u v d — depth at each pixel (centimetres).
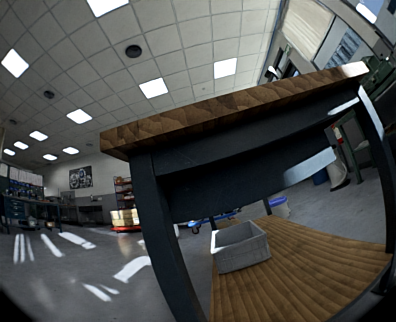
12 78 164.1
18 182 195.2
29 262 44.0
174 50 282.2
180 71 338.0
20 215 140.5
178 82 368.5
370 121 24.5
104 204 500.6
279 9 226.5
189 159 27.5
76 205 500.6
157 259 19.5
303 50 226.8
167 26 231.4
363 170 128.1
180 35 255.0
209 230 220.0
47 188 541.5
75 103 314.2
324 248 37.0
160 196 25.7
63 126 372.2
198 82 388.1
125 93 347.6
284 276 33.8
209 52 308.1
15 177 196.3
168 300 15.0
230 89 452.4
